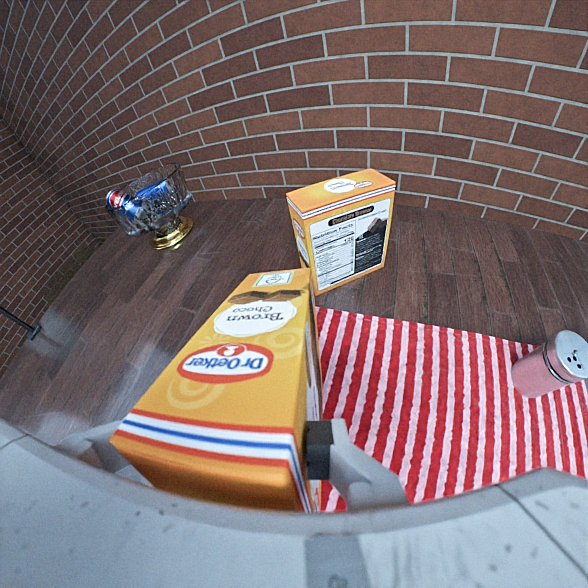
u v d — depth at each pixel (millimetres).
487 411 226
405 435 241
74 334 488
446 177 605
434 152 561
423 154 583
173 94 656
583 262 308
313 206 274
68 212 1721
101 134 893
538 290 308
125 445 52
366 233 340
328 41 415
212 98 647
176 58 533
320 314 382
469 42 293
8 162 1069
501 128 408
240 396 70
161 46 498
